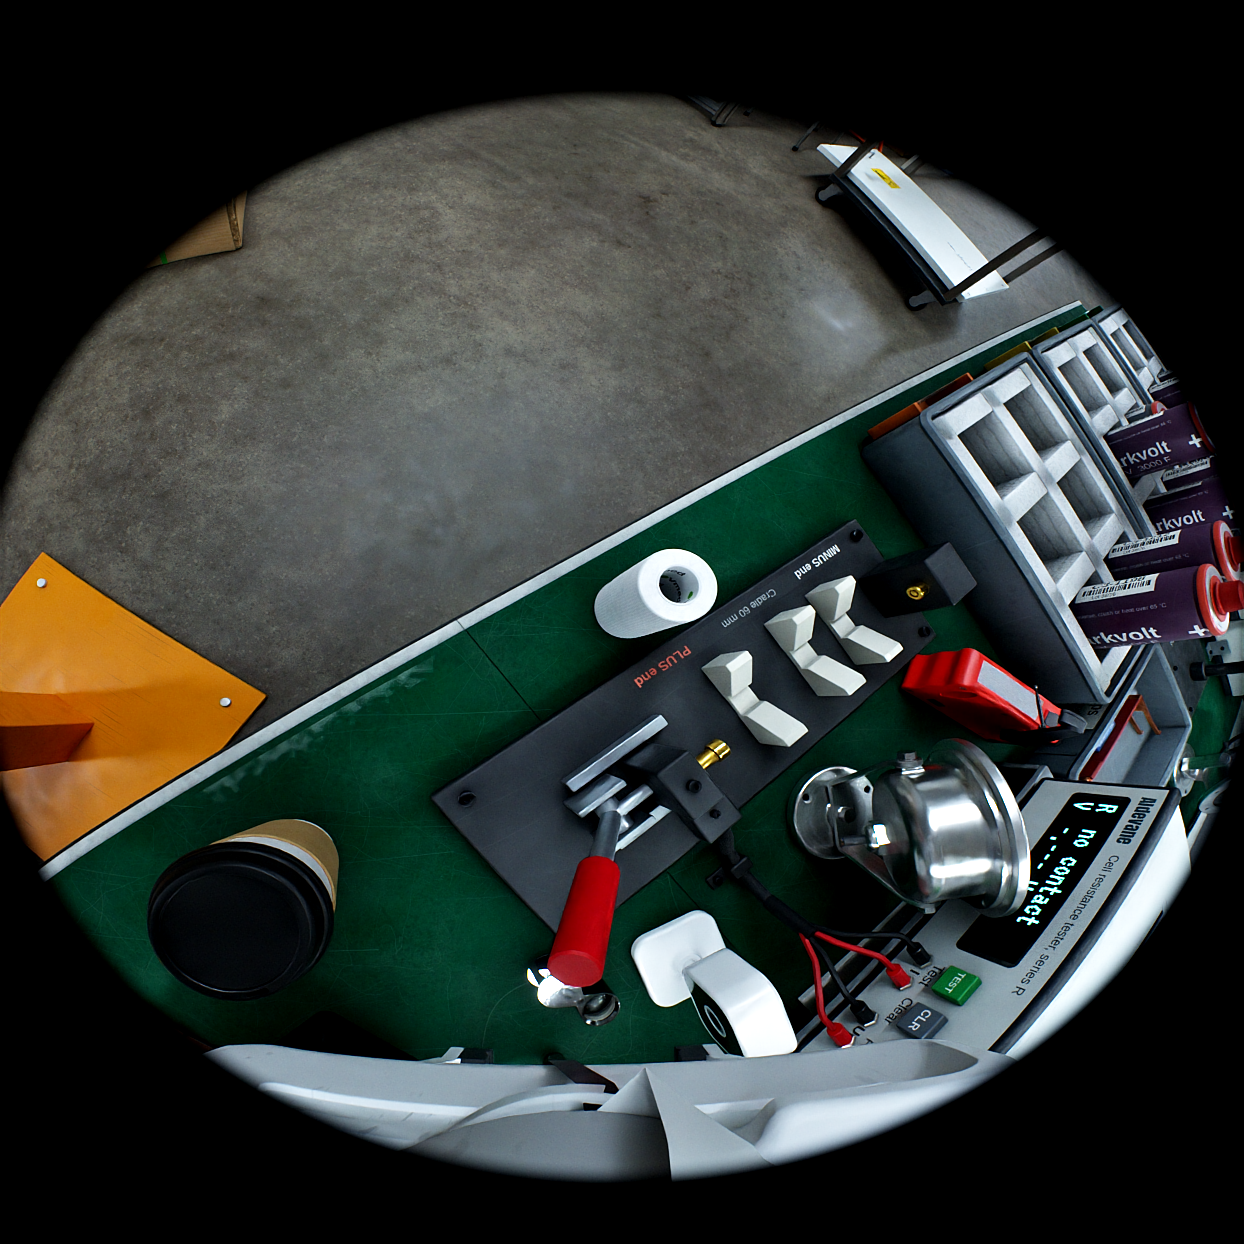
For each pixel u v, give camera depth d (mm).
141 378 949
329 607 1016
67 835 796
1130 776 477
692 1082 118
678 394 1340
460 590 1100
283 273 1068
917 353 1678
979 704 368
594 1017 285
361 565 1046
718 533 374
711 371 1385
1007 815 245
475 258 1220
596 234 1343
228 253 1030
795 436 413
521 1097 87
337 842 273
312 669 991
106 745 847
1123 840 268
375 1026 262
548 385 1230
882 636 363
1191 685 550
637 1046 304
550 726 305
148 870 240
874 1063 120
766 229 1555
